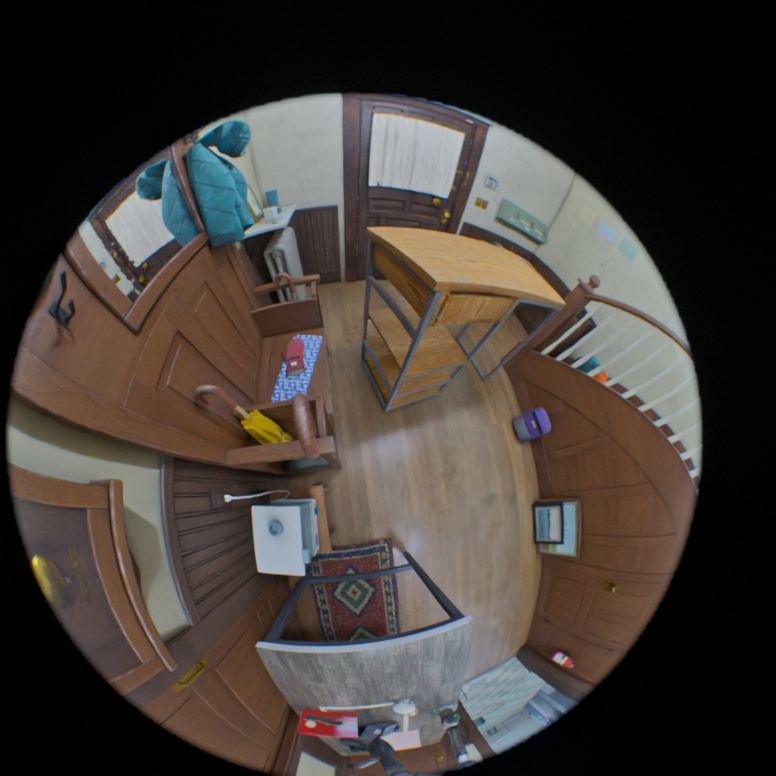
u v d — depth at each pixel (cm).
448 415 131.5
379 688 26.8
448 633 33.4
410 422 129.7
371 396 134.1
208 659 20.2
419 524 112.8
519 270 46.1
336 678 28.6
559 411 92.4
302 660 30.8
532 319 147.1
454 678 26.1
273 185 51.0
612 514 40.9
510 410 134.2
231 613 36.4
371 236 47.5
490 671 65.3
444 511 114.7
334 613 95.9
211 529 44.2
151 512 25.5
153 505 26.6
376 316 95.2
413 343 62.7
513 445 126.4
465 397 135.7
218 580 38.9
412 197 73.2
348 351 144.0
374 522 113.2
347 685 27.5
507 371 142.3
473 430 129.0
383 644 34.2
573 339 98.0
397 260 45.7
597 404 57.0
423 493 117.8
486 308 48.2
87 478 10.7
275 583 83.7
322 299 161.6
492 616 89.8
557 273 78.9
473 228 92.2
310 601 98.4
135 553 17.4
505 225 73.8
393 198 76.4
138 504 22.4
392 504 116.1
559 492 93.9
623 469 37.1
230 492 58.5
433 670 28.7
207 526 42.9
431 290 40.6
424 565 105.6
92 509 7.5
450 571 103.8
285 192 61.0
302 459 113.3
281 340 92.2
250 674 29.5
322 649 33.5
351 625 93.3
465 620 35.3
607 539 39.4
